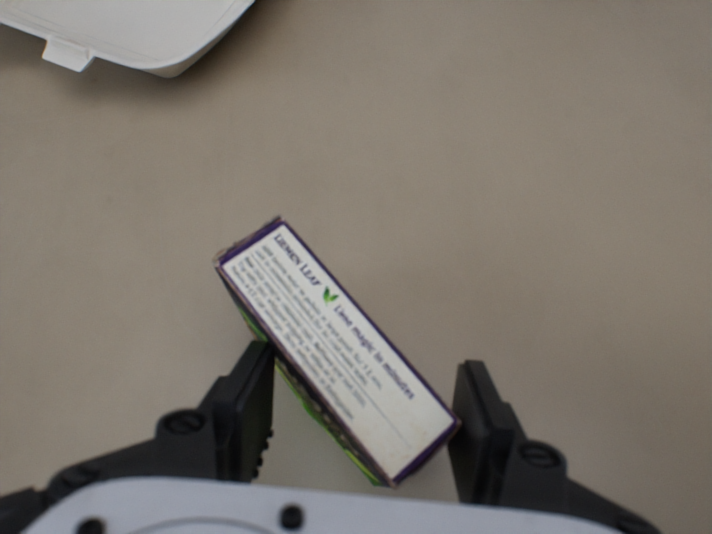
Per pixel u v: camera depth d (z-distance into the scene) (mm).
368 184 250
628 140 274
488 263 235
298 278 149
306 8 303
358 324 143
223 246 231
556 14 315
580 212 251
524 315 225
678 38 314
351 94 275
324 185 249
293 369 141
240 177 248
